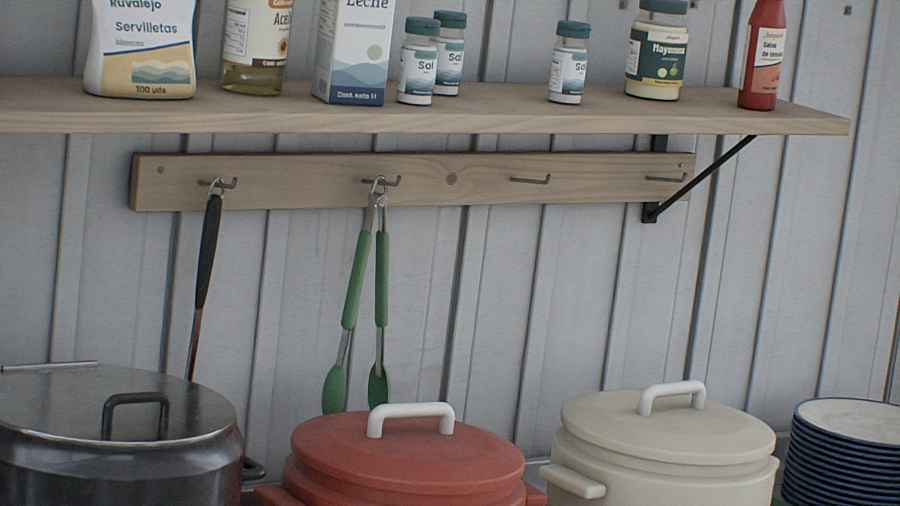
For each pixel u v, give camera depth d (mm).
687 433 3021
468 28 3123
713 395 3550
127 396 2495
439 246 3182
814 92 3522
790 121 3158
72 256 2852
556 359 3351
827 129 3202
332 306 3104
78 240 2851
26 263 2826
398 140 3101
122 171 2873
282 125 2693
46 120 2517
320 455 2783
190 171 2892
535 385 3330
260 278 3028
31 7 2748
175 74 2682
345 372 3142
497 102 2972
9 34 2740
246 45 2774
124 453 2443
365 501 2749
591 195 3273
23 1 2740
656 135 3335
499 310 3269
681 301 3465
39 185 2811
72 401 2562
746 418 3127
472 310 3232
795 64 3484
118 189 2875
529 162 3196
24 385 2600
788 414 3656
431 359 3221
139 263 2918
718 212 3455
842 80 3550
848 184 3610
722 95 3301
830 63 3527
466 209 3195
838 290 3644
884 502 3426
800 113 3216
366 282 3117
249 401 3060
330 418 2903
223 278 2995
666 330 3462
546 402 3360
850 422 3511
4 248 2804
